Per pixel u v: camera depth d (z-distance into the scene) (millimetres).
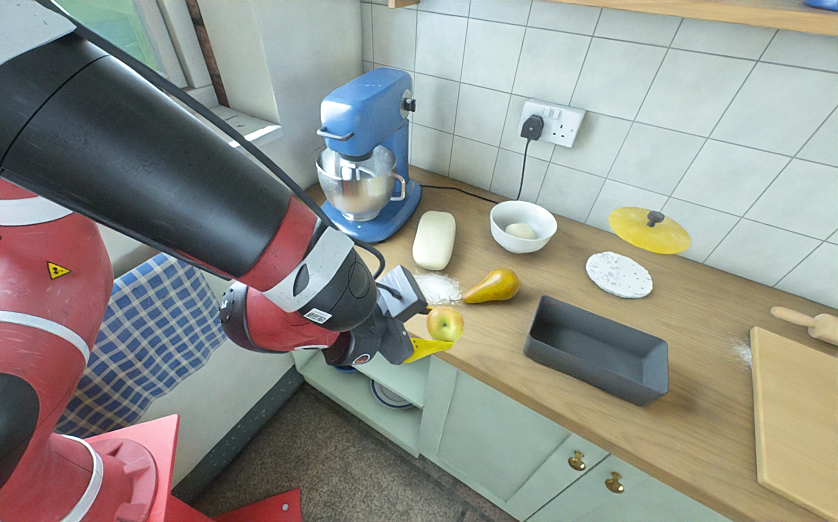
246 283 257
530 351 685
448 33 935
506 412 808
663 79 757
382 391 1431
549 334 745
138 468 560
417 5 936
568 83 855
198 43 925
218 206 218
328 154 930
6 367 318
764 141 728
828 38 609
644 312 802
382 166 978
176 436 619
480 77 957
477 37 903
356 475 1349
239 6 791
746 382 684
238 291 365
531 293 832
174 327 798
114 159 185
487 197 1124
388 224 949
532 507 1019
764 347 720
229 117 968
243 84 932
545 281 863
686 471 566
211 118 213
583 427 615
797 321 762
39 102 166
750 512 528
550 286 851
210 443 1222
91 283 428
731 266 896
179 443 1090
